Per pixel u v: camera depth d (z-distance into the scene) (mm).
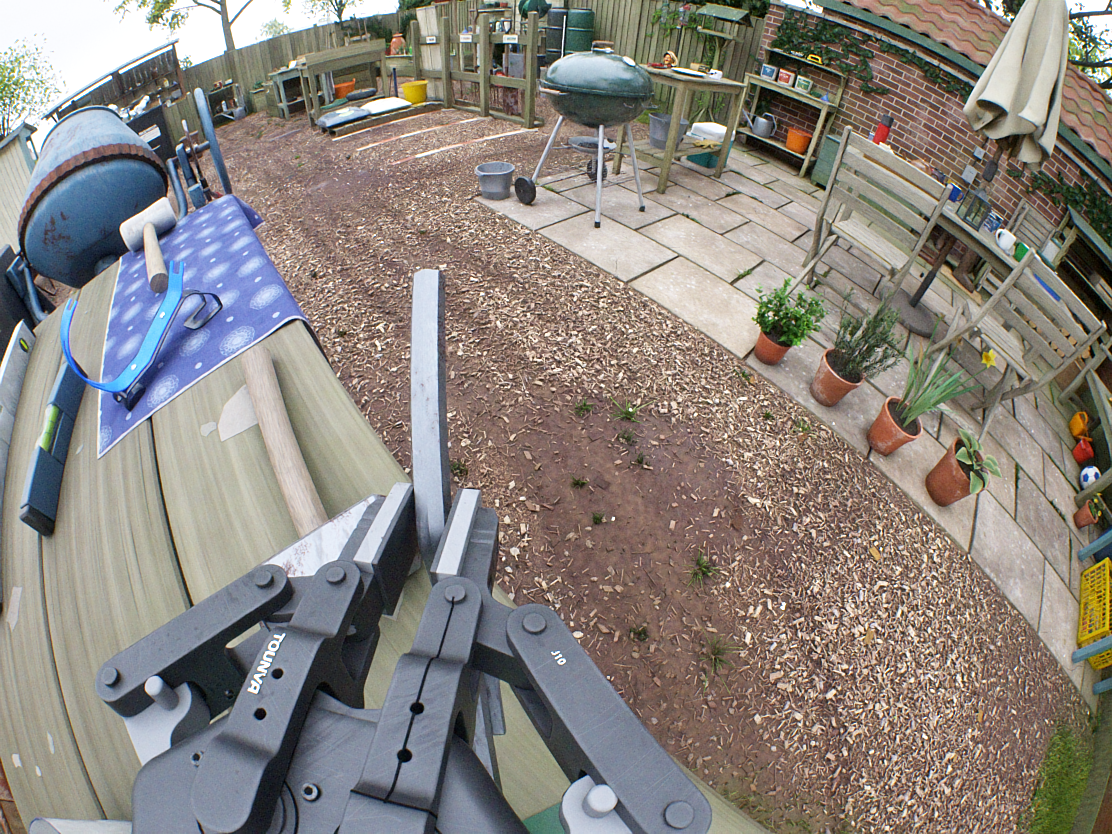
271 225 2044
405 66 5973
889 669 813
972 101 917
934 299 2124
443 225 2008
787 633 908
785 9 2393
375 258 1793
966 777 539
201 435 270
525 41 2633
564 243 1914
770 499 1142
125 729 124
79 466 232
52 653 130
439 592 86
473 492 122
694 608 954
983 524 1088
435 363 128
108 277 435
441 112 3726
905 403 1212
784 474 1196
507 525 1070
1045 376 896
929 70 1820
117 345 330
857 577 994
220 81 4501
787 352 1554
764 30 2726
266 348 312
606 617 935
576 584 982
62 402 241
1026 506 1139
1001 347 1026
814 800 619
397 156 2730
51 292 1810
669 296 1706
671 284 1763
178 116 3322
